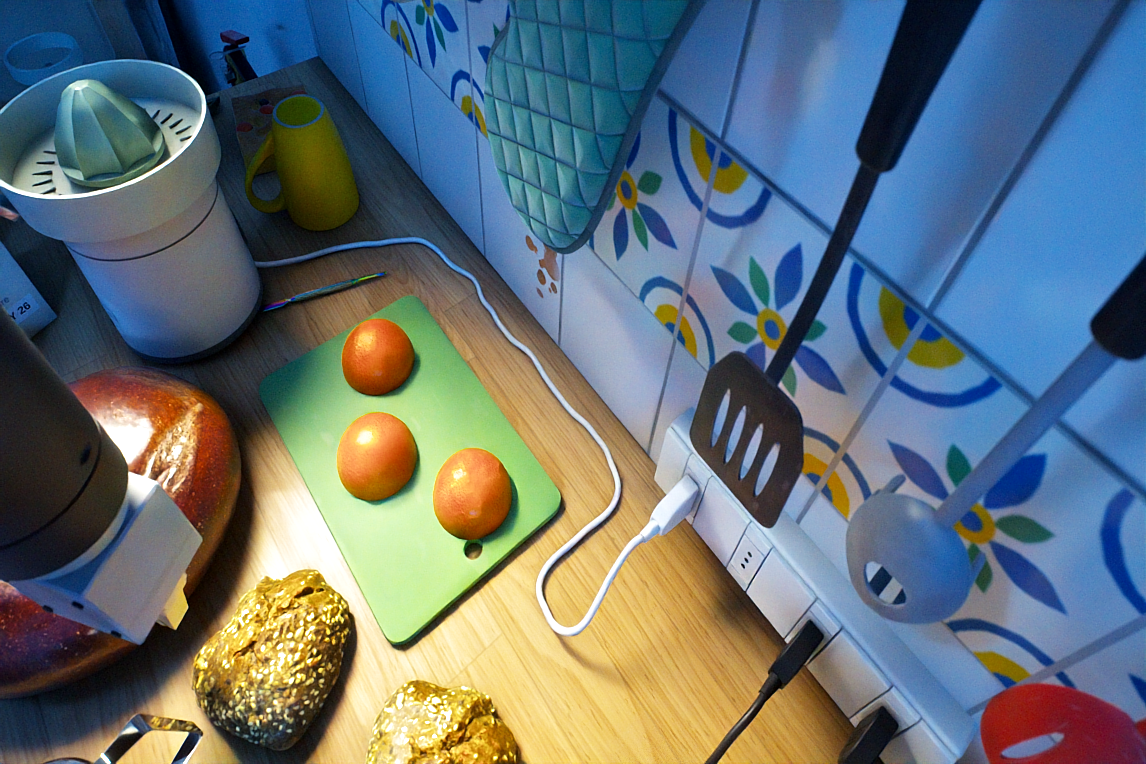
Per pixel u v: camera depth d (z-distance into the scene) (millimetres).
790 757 486
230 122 839
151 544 361
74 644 435
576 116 370
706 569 561
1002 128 255
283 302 677
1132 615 292
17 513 280
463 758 432
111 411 497
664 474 542
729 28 340
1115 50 217
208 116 542
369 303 692
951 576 287
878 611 330
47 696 467
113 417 494
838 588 446
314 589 500
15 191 467
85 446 306
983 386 305
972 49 252
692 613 539
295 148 677
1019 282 274
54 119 554
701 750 483
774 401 329
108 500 320
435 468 583
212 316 607
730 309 430
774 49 323
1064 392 220
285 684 450
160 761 451
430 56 637
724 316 438
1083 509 290
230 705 445
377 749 441
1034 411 231
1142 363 249
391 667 497
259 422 603
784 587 464
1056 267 260
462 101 621
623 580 549
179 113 578
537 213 455
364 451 548
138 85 578
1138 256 236
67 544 306
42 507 287
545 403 641
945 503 279
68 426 293
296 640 464
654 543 570
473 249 750
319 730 470
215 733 463
